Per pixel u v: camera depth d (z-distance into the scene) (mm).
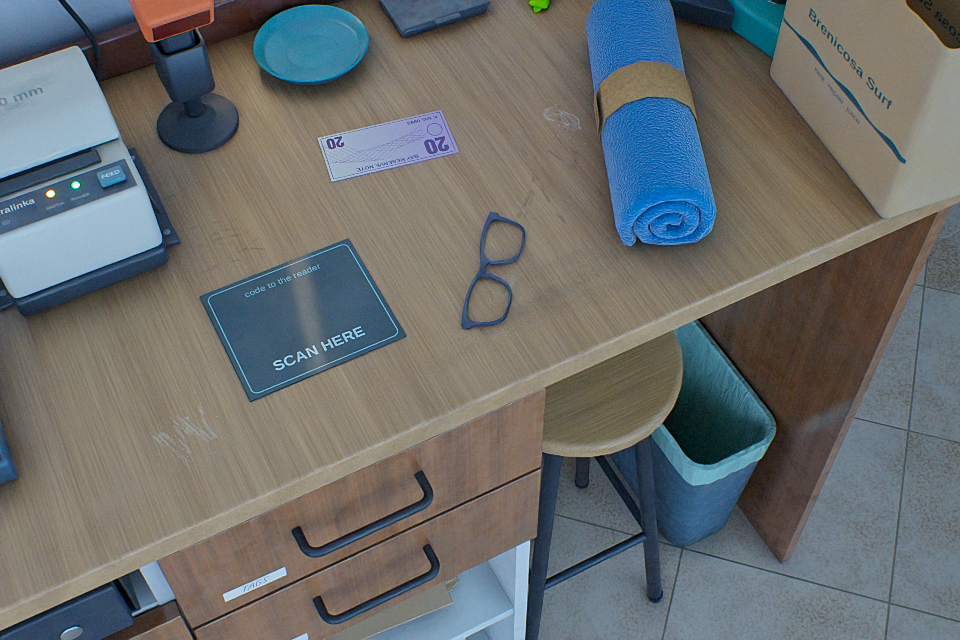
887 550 1946
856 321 1462
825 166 1194
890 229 1172
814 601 1896
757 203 1166
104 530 969
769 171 1191
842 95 1151
